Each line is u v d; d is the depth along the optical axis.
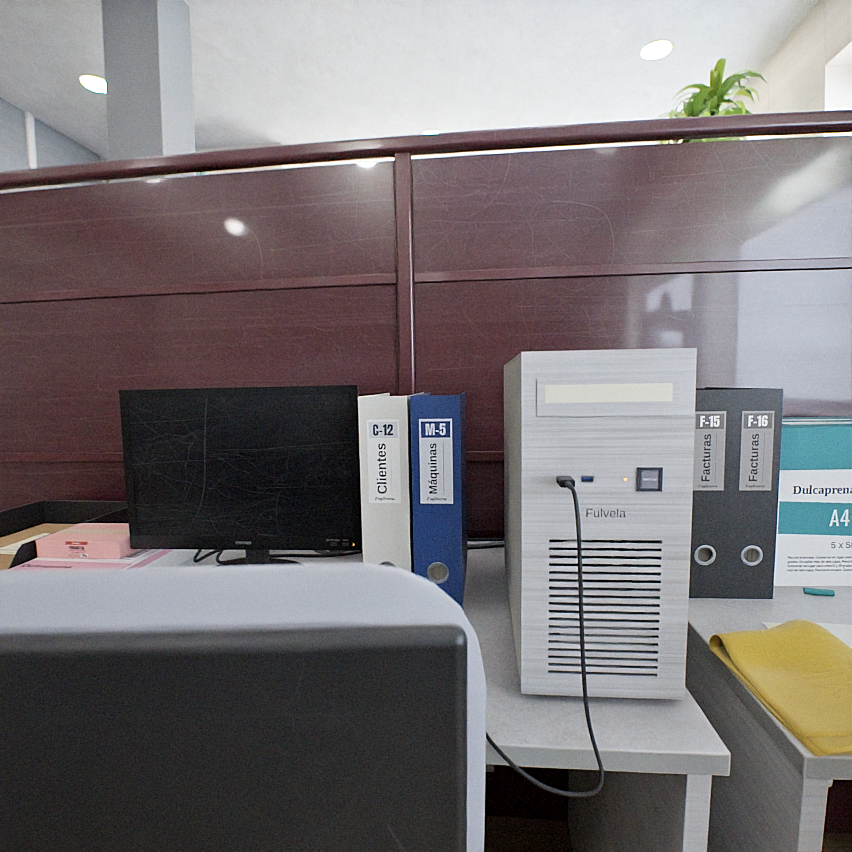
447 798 0.307
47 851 0.307
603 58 3.400
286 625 0.301
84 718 0.289
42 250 1.315
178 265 1.277
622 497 0.546
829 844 1.162
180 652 0.283
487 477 1.241
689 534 0.542
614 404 0.537
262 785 0.301
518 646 0.627
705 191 1.127
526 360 0.544
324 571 0.321
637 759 0.500
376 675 0.289
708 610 0.801
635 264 1.151
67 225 1.301
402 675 0.289
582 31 3.127
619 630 0.560
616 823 0.783
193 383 1.302
